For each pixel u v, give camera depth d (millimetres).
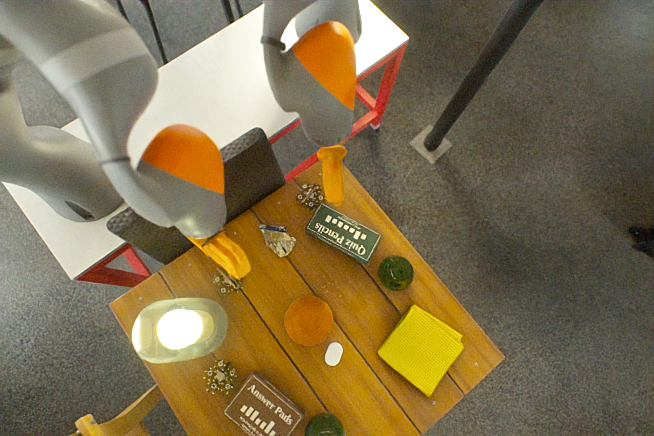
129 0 1943
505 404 1460
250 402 723
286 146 1741
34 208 956
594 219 1700
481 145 1786
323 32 532
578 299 1591
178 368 773
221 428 744
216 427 744
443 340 799
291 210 881
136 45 462
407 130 1792
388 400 772
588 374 1506
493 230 1665
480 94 1868
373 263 853
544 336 1541
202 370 773
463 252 1631
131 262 1352
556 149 1796
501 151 1781
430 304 831
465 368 795
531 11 950
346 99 590
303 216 878
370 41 1150
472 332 817
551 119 1843
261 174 820
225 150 721
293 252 853
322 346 797
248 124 1050
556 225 1684
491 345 811
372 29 1163
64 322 1481
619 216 1709
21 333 1463
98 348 1458
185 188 517
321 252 855
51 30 400
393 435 753
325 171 634
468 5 2025
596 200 1728
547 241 1661
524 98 1872
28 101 1752
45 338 1461
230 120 1052
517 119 1836
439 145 1722
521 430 1436
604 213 1711
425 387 768
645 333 1562
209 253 711
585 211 1710
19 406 1392
